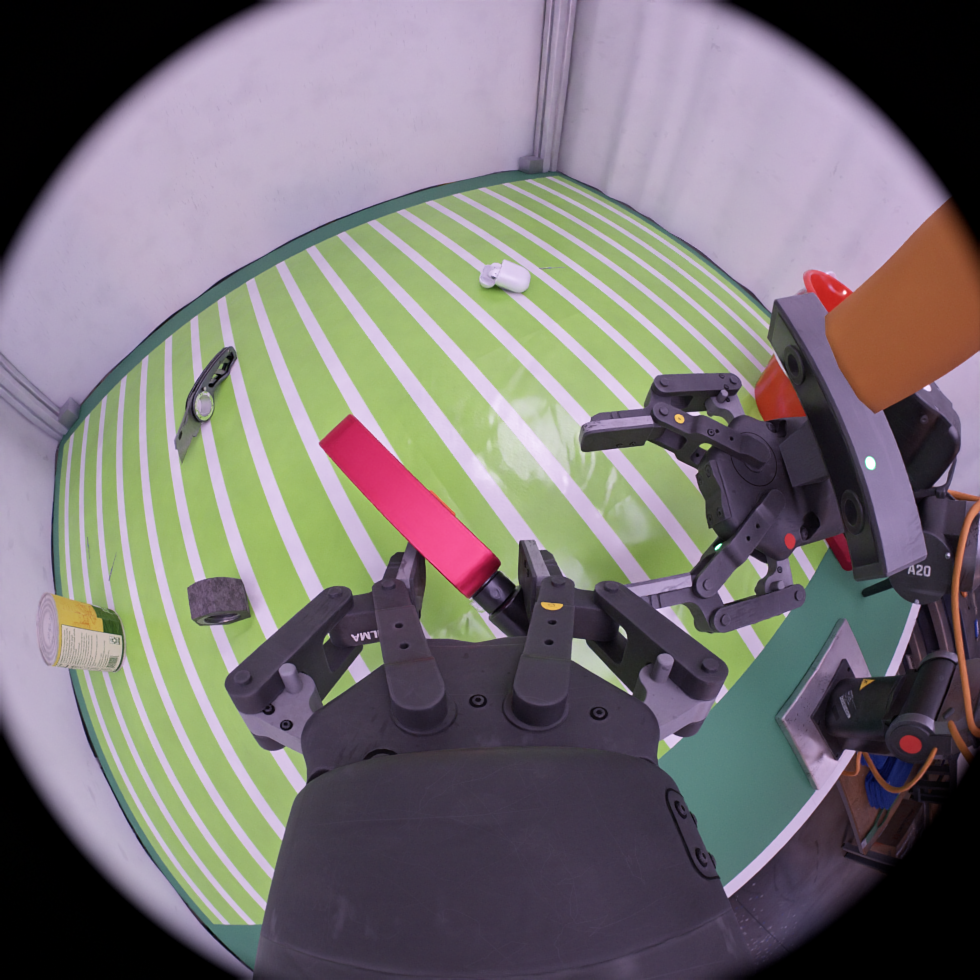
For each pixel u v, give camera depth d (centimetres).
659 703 7.9
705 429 16.4
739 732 23.0
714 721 23.7
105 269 25.2
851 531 9.6
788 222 30.8
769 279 40.5
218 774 20.1
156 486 30.2
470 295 39.9
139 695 21.6
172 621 25.1
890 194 12.6
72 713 17.1
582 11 19.7
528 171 56.8
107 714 19.6
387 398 34.1
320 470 31.2
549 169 58.7
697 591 14.5
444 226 46.8
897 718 11.7
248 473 31.0
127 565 26.6
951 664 9.5
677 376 18.2
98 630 19.8
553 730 6.8
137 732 19.8
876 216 17.0
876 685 16.7
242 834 17.7
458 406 33.8
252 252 44.4
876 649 24.4
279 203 40.3
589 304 39.9
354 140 37.3
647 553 29.1
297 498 30.2
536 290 40.6
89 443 32.5
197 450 31.9
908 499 7.1
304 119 29.0
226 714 22.6
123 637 23.3
